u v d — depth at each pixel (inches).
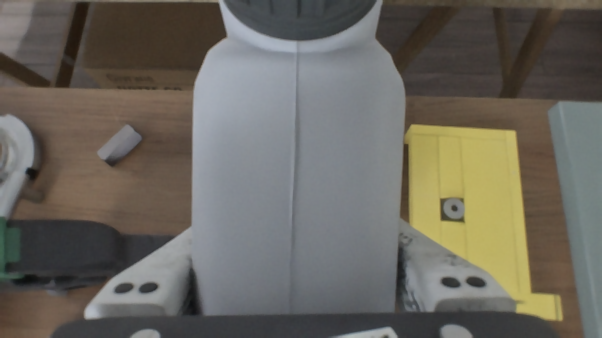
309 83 3.56
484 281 3.57
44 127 13.77
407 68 48.53
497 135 12.11
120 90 14.12
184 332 2.89
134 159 13.29
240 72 3.60
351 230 3.64
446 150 12.02
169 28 39.26
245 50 3.67
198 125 4.04
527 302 10.61
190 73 38.80
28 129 13.34
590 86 46.97
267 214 3.65
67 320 11.78
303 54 3.57
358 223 3.64
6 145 12.78
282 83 3.57
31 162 12.87
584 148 12.14
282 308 3.70
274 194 3.64
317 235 3.64
